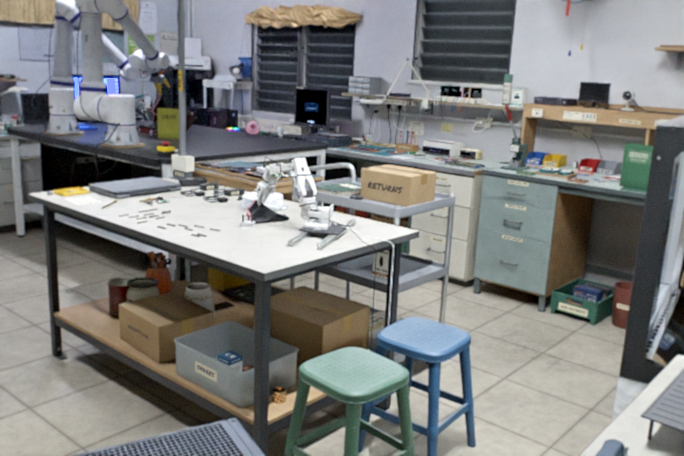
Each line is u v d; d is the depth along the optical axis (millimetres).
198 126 5427
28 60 5526
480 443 2544
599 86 4047
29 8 5406
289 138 5038
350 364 2124
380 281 2870
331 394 1974
